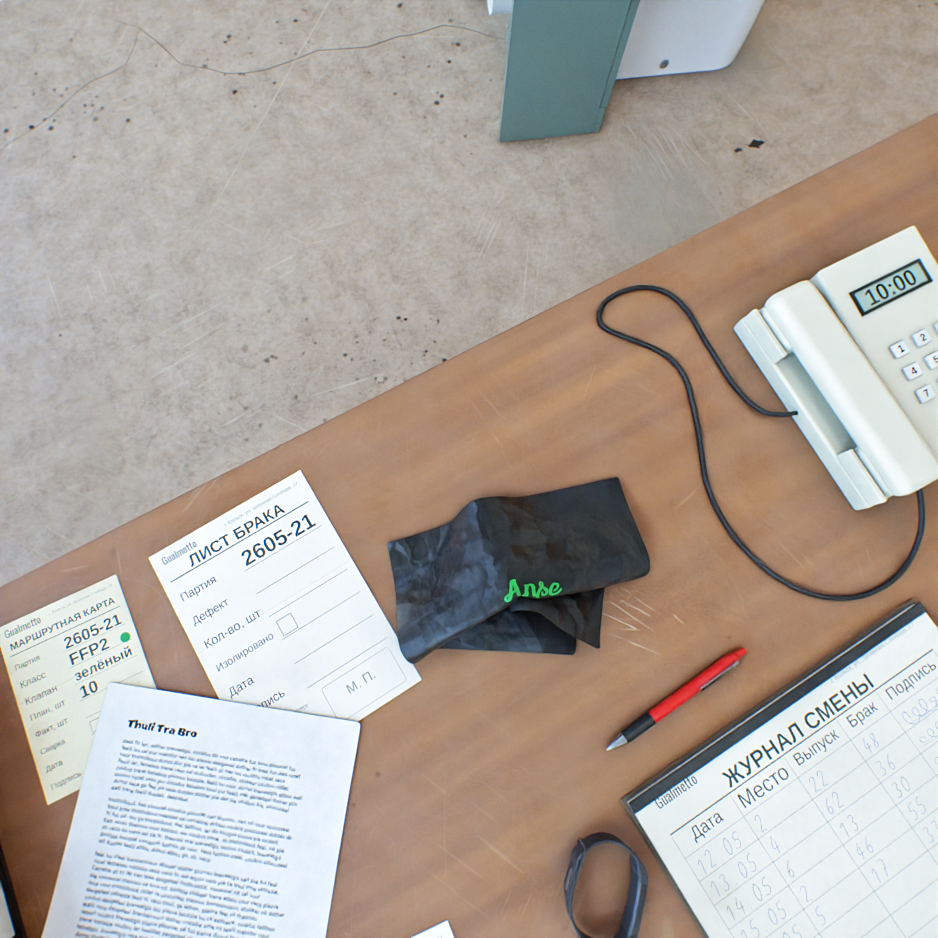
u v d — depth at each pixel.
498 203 1.428
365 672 0.462
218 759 0.446
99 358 1.321
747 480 0.503
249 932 0.420
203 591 0.474
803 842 0.431
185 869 0.428
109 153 1.446
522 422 0.512
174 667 0.461
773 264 0.551
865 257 0.498
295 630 0.468
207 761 0.445
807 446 0.510
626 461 0.505
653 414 0.515
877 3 1.586
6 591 0.473
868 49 1.550
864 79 1.528
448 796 0.443
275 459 0.501
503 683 0.462
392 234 1.404
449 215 1.418
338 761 0.446
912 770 0.443
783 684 0.465
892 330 0.492
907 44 1.556
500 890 0.429
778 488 0.501
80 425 1.284
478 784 0.445
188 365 1.320
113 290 1.360
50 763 0.443
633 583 0.481
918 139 0.586
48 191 1.419
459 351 1.337
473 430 0.510
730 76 1.524
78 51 1.515
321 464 0.501
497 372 0.522
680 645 0.471
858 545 0.491
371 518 0.491
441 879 0.430
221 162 1.444
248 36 1.534
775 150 1.474
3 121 1.463
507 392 0.518
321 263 1.384
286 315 1.351
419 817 0.439
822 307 0.480
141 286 1.363
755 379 0.524
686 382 0.519
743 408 0.518
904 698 0.455
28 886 0.425
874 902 0.422
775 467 0.506
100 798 0.438
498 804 0.442
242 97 1.489
